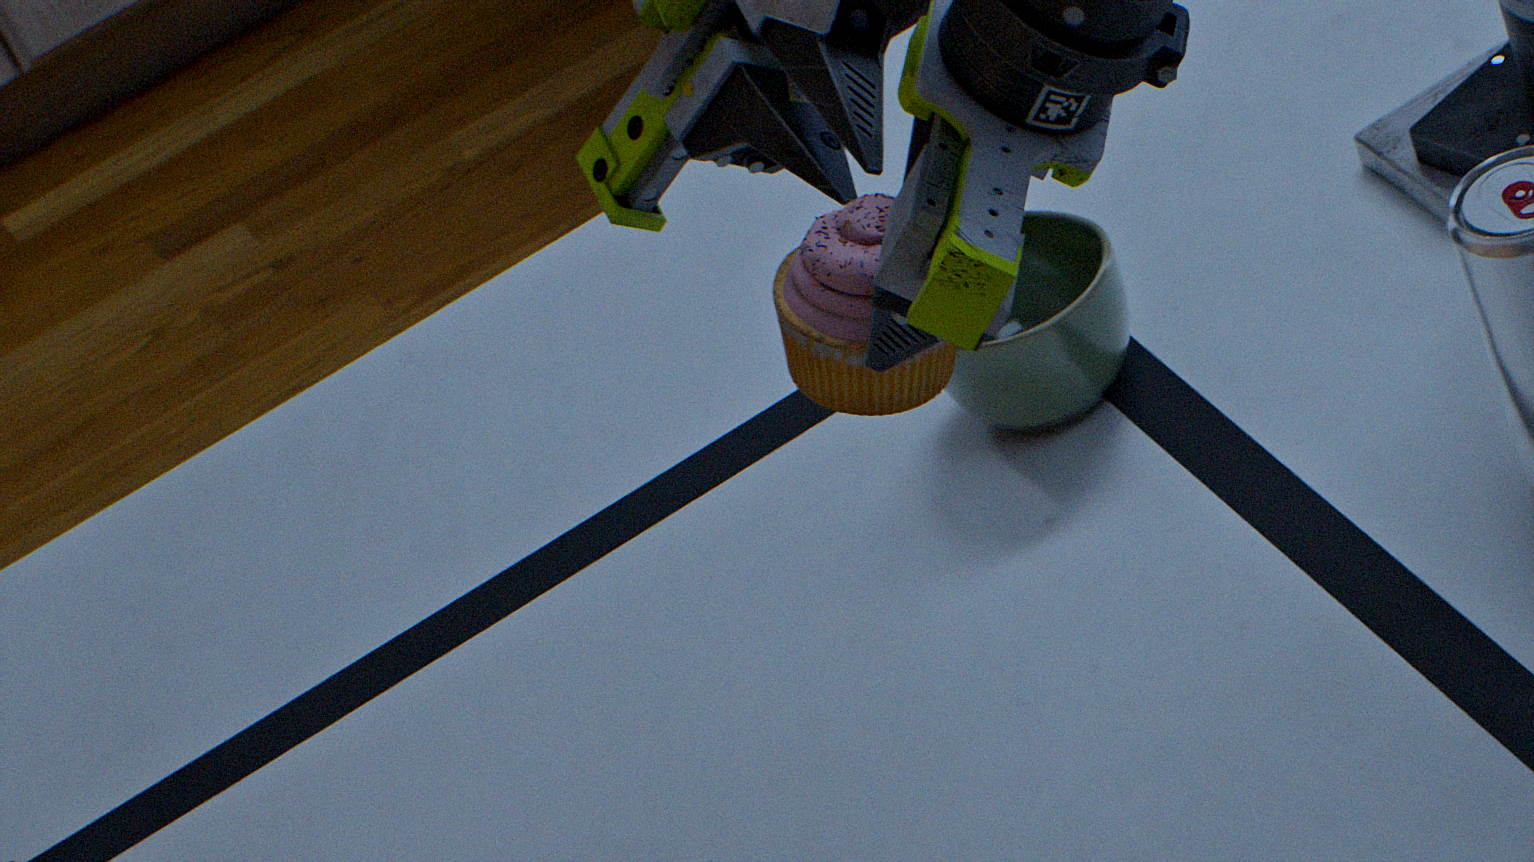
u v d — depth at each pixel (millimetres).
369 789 1699
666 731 1668
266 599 1814
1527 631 1557
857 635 1675
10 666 1835
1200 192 1820
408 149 3873
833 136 1362
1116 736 1585
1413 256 1741
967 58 1227
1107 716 1595
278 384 3658
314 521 1845
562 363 1875
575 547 1773
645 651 1709
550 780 1668
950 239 1189
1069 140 1241
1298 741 1552
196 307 3788
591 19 3941
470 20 4007
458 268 3705
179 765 1748
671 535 1760
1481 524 1608
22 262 3935
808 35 1338
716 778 1638
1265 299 1751
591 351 1874
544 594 1757
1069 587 1656
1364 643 1580
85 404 3728
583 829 1641
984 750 1602
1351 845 1505
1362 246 1757
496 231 3729
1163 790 1556
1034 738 1598
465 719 1713
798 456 1772
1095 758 1580
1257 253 1776
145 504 1894
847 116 1335
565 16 3959
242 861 1690
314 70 4028
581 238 1943
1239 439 1690
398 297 3700
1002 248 1196
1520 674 1541
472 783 1682
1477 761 1516
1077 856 1544
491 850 1648
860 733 1631
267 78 4044
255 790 1721
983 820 1574
